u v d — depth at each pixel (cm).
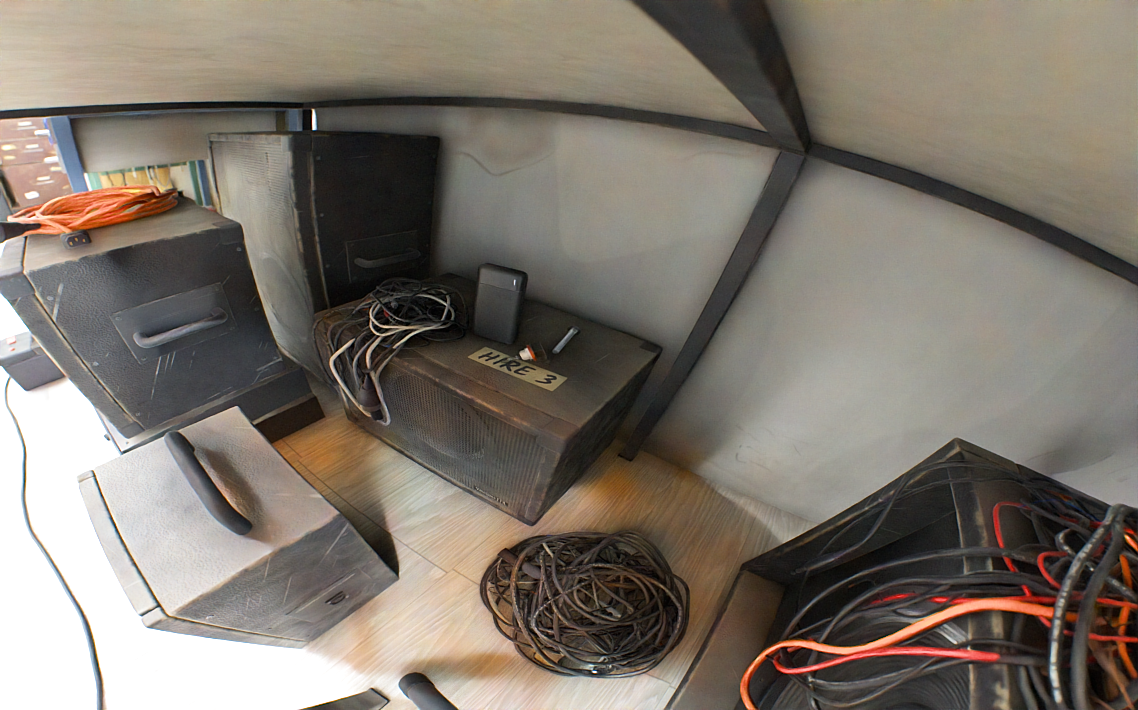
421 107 62.2
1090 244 25.1
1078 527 13.1
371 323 49.8
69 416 52.5
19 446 41.9
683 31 8.9
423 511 60.2
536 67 24.8
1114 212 13.5
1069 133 8.4
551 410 45.5
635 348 62.0
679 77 21.3
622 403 60.6
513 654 40.8
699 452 75.7
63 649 21.0
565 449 43.1
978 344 40.4
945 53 7.3
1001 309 36.9
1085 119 6.9
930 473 28.1
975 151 16.3
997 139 12.8
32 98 22.2
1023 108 8.4
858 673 24.0
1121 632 8.1
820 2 7.0
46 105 29.1
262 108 65.4
